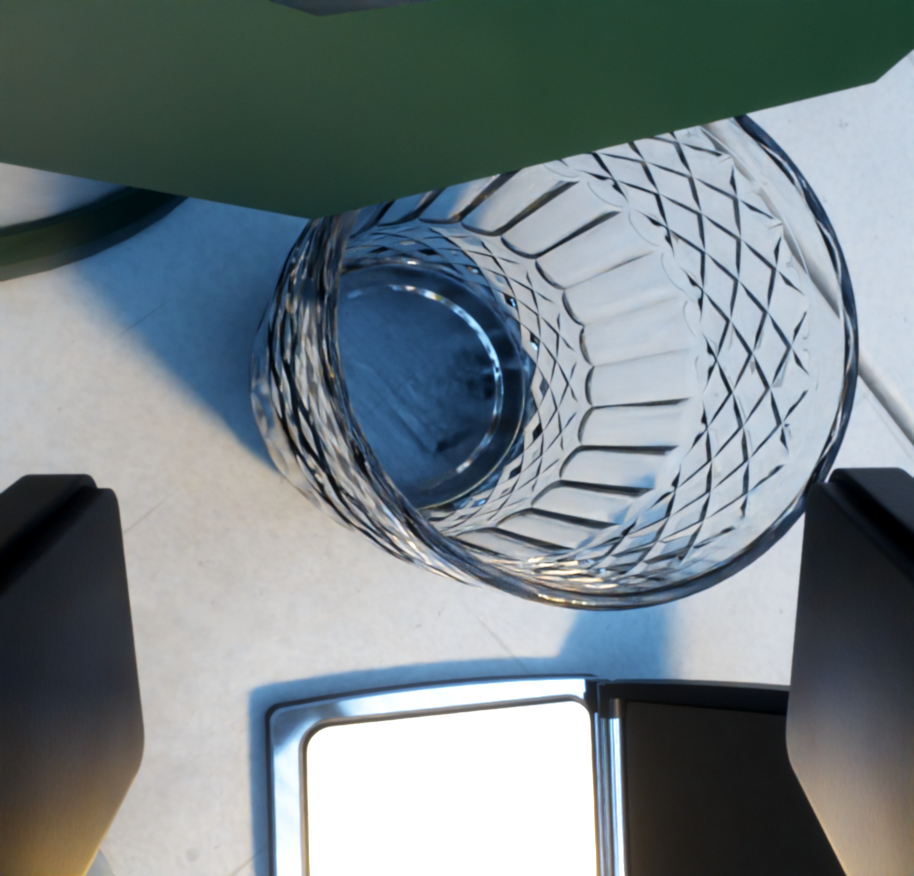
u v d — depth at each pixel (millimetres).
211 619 232
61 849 85
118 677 99
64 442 223
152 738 227
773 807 231
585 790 249
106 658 95
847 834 88
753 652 277
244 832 232
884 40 55
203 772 230
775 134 286
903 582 76
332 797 229
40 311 223
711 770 238
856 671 86
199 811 229
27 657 79
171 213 233
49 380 223
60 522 88
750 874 233
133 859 224
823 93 53
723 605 275
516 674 255
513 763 243
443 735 238
